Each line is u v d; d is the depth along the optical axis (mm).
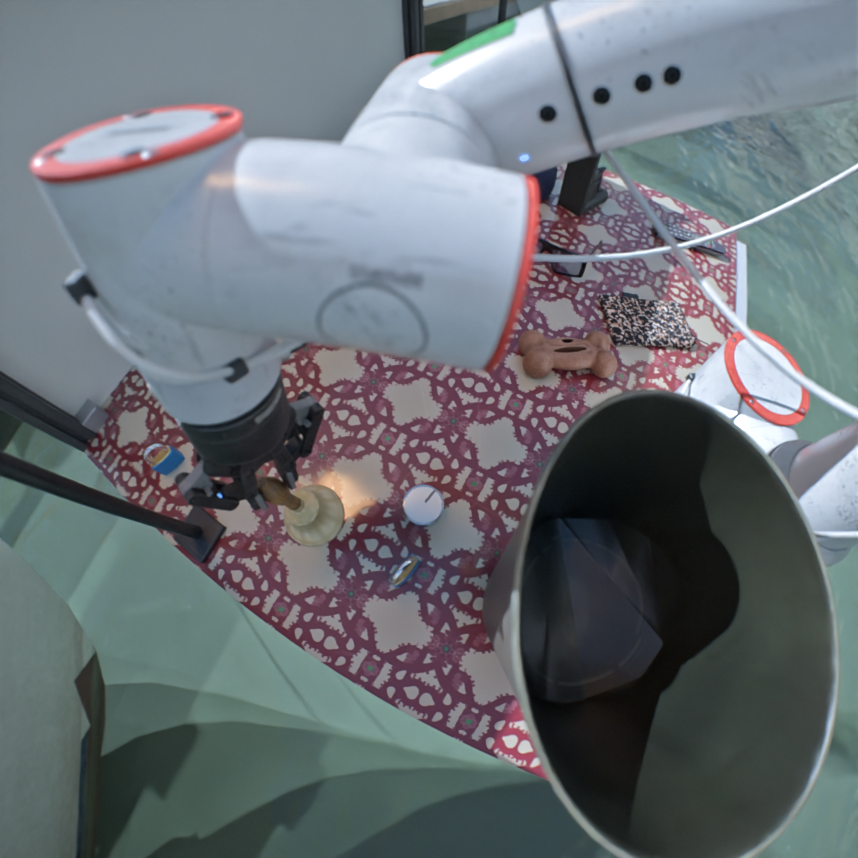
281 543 456
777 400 303
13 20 185
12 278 327
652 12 90
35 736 524
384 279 108
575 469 274
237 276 107
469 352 128
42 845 438
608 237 703
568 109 126
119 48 293
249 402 191
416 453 508
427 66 140
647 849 114
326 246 103
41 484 216
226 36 400
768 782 128
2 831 351
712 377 344
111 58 293
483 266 106
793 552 180
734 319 147
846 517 183
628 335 574
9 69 209
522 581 340
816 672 145
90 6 236
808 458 223
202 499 251
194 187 96
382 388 549
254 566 442
